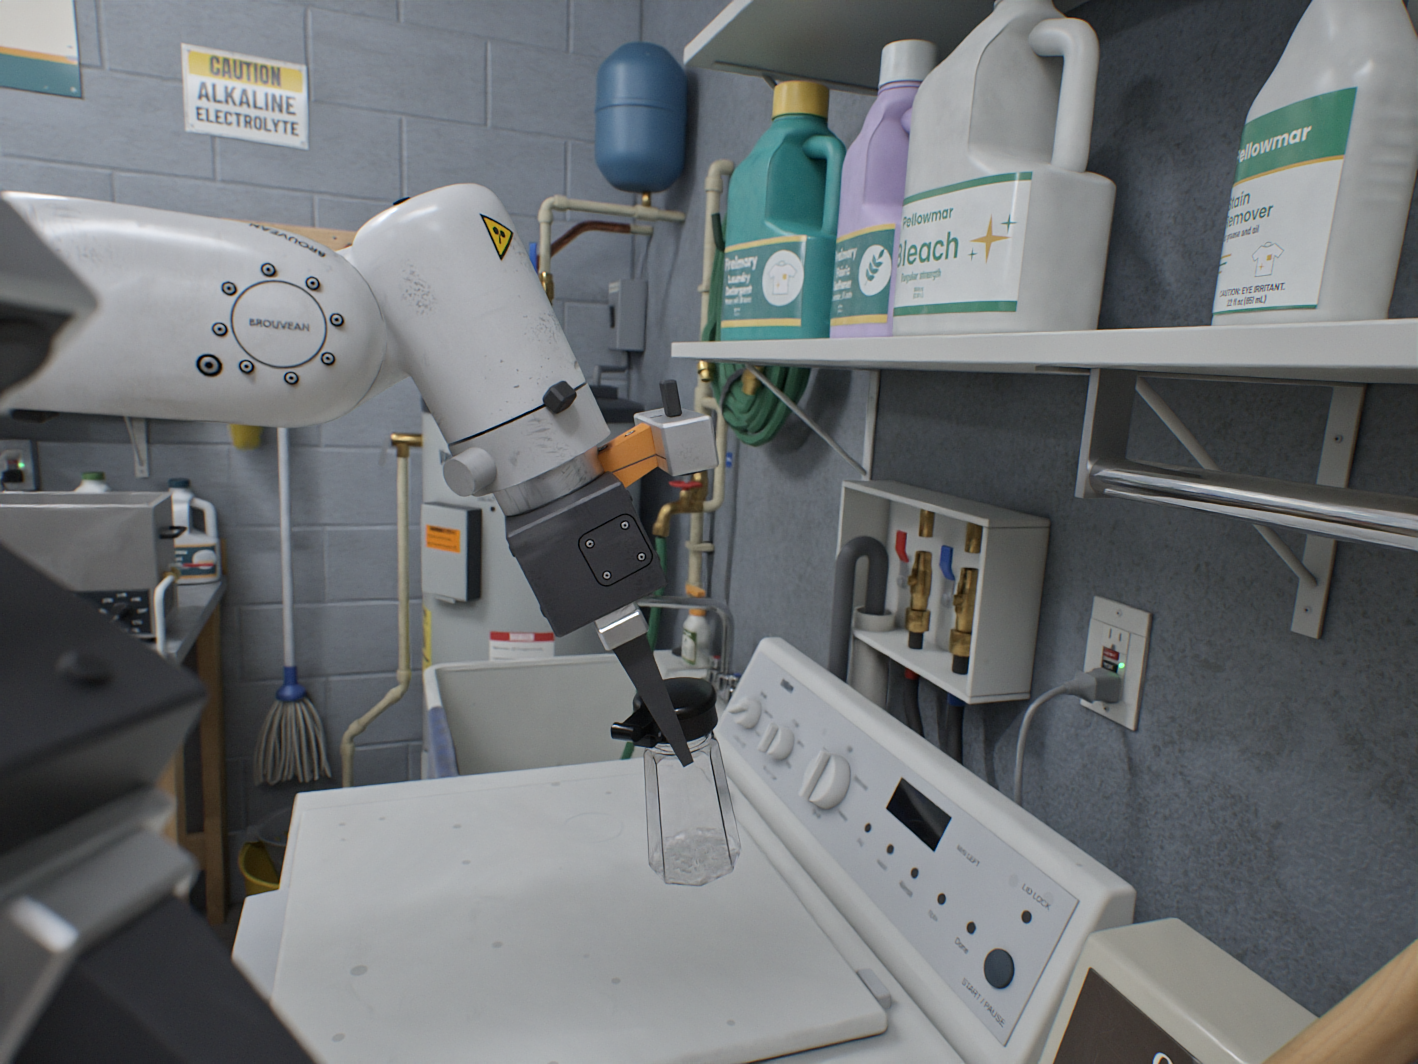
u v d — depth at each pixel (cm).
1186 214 81.5
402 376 45.5
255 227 34.1
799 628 156.1
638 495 218.1
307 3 215.8
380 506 241.4
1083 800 94.0
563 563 42.0
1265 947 75.5
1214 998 60.2
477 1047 72.6
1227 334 43.1
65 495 179.8
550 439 42.5
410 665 251.8
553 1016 76.3
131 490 221.9
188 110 211.6
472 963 82.4
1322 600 69.8
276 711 235.8
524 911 90.3
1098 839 92.2
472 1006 77.0
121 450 219.7
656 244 231.7
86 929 12.2
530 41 233.0
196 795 239.6
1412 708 64.6
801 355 85.3
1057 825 97.6
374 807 109.3
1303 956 72.5
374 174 226.7
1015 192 65.8
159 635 167.4
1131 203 87.3
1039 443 99.3
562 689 192.1
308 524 236.4
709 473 197.2
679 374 215.7
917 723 114.7
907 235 76.1
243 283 33.3
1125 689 87.9
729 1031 75.6
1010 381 103.7
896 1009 82.6
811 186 106.8
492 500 196.0
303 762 237.5
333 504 237.4
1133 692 87.0
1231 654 77.7
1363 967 68.2
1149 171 85.3
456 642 204.7
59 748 12.3
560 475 43.8
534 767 192.6
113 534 169.4
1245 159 49.8
